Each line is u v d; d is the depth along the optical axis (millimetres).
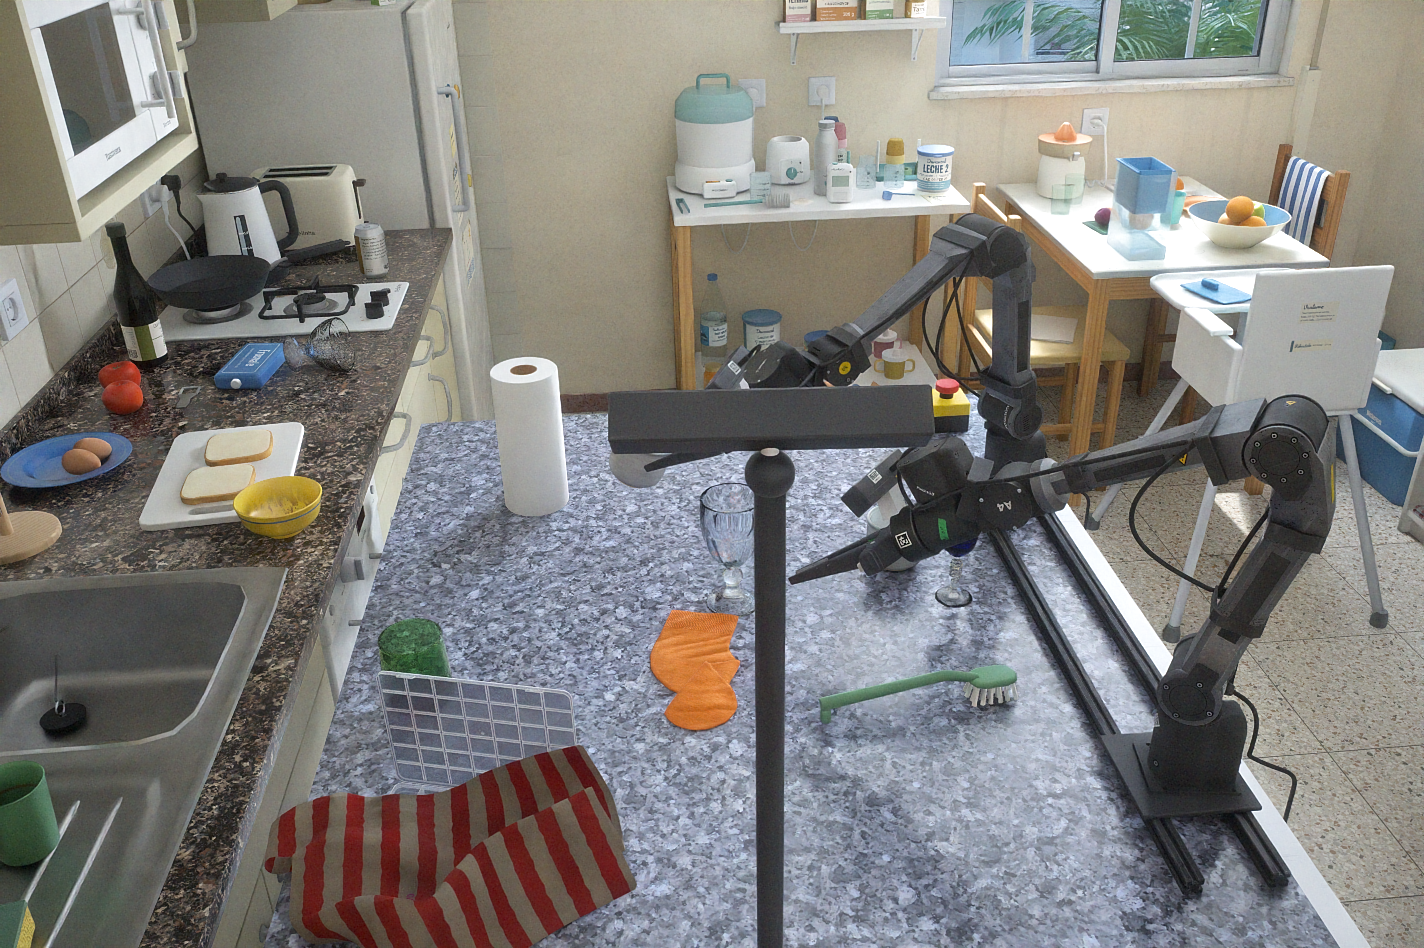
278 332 2494
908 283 1633
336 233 2934
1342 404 2890
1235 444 1093
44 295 2223
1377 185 4095
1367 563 3016
